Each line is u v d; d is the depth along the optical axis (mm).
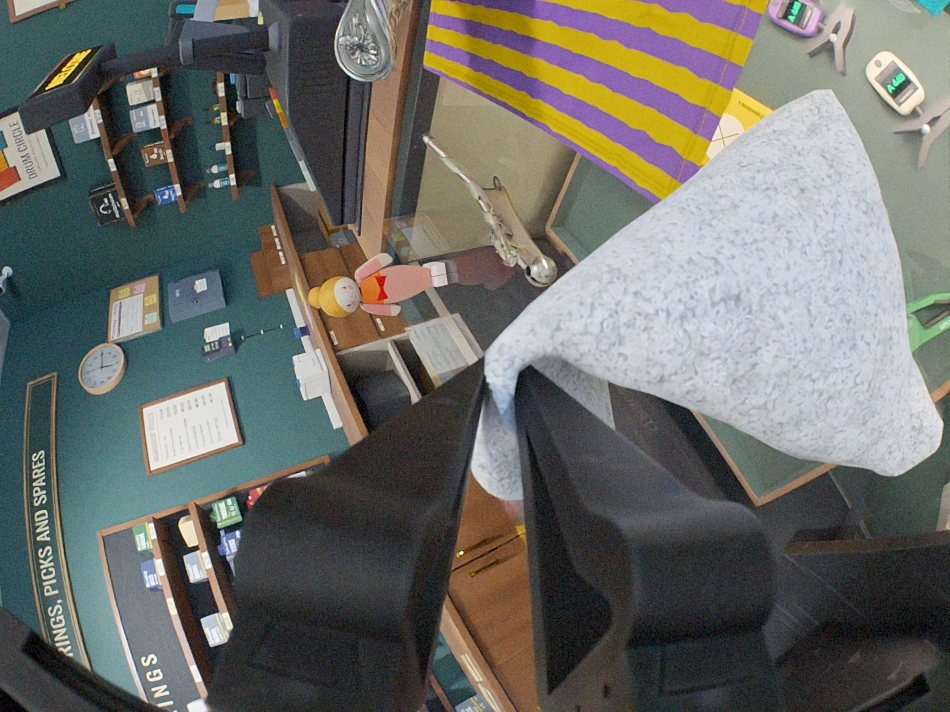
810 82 229
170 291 1980
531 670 1104
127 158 1522
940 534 79
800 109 94
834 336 75
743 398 84
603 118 175
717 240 82
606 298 83
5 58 724
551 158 521
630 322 82
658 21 129
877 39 161
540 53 191
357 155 478
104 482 1392
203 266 2221
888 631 88
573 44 171
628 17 139
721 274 79
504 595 1241
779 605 143
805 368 78
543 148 499
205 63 330
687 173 149
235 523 1482
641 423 466
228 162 1755
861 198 75
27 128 194
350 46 177
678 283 80
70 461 1376
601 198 488
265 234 2289
